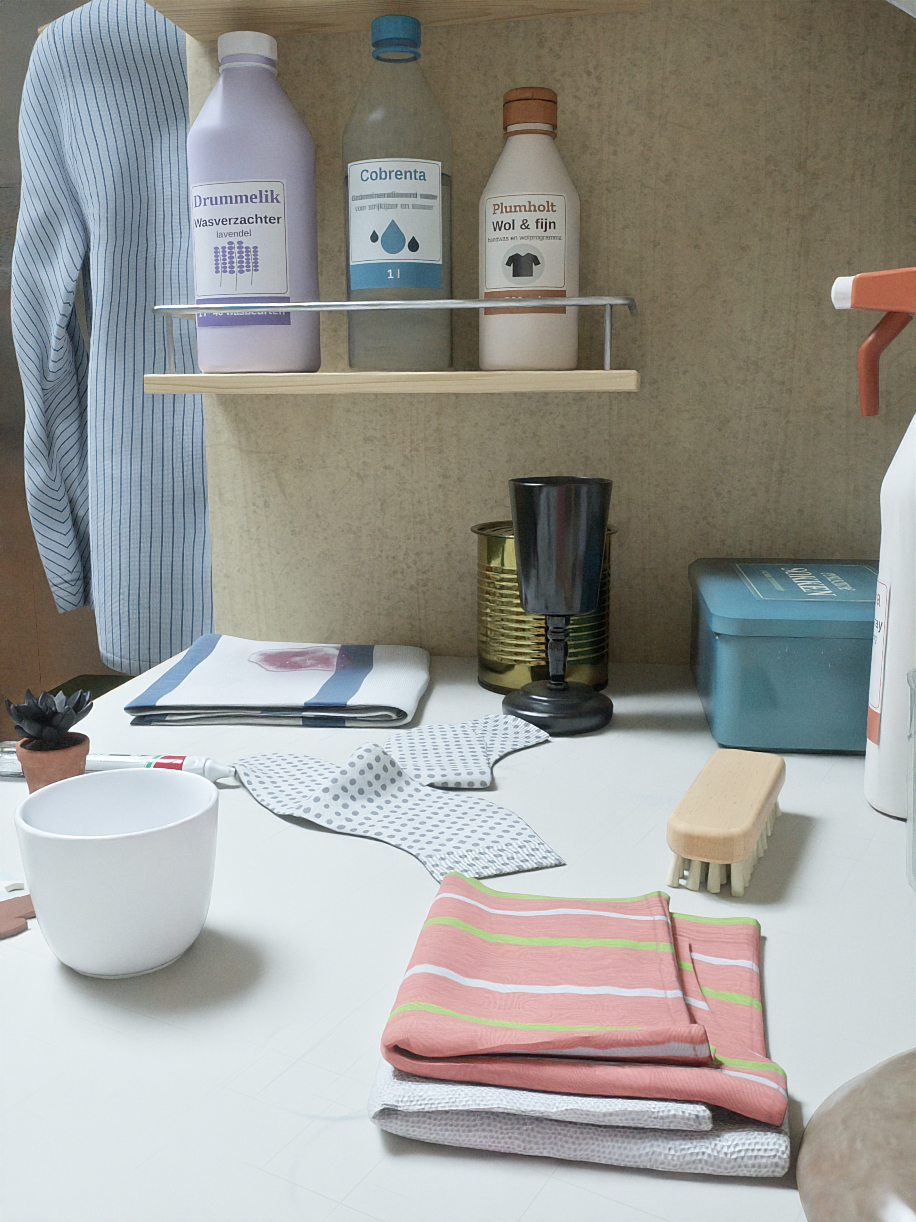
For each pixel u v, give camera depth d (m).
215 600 0.962
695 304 0.844
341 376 0.772
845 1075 0.360
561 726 0.709
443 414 0.895
